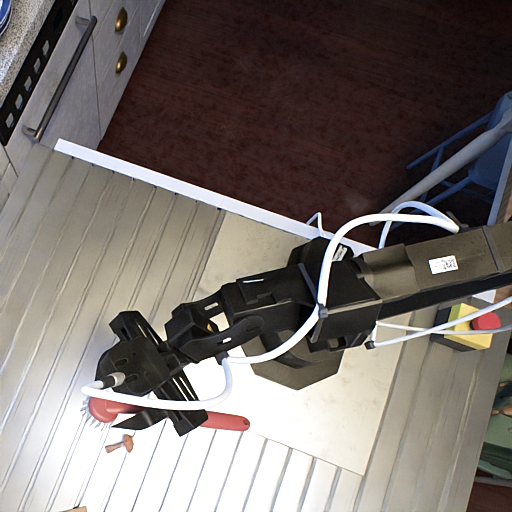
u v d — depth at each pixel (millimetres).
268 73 1849
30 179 783
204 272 729
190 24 1902
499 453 839
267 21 1896
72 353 724
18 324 736
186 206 767
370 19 1885
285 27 1888
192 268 746
